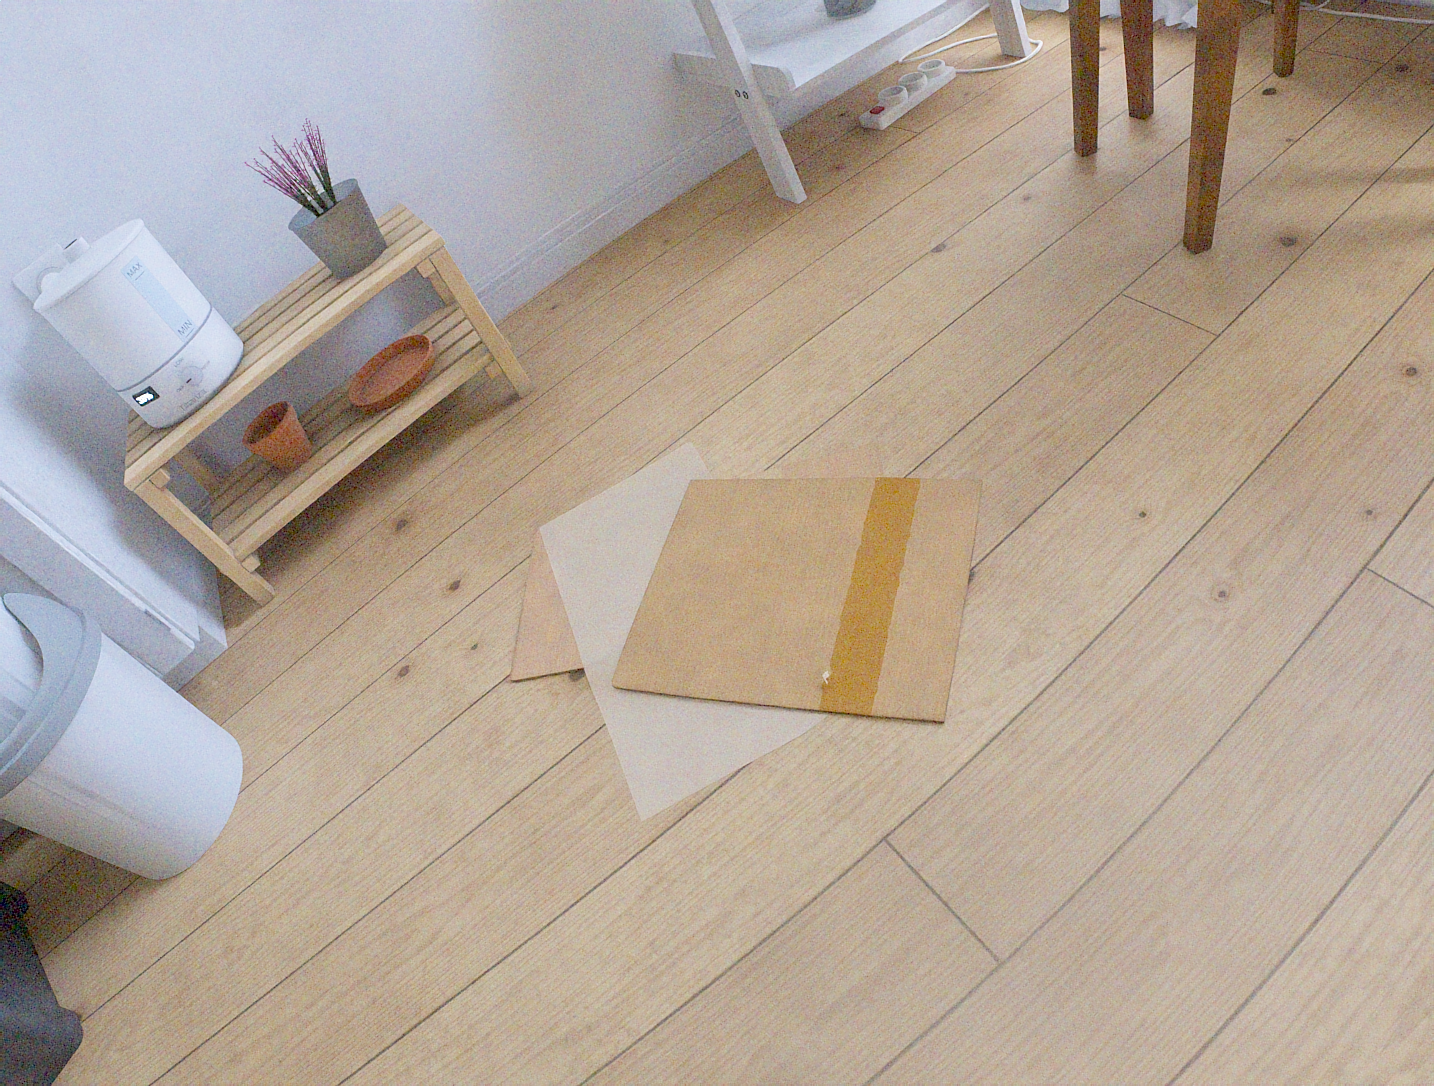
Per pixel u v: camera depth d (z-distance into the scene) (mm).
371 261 1073
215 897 837
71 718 728
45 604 768
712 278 1250
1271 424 753
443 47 1140
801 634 791
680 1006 616
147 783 810
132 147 977
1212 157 839
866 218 1216
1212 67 764
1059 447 830
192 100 991
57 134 918
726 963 627
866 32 1201
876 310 1068
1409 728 543
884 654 749
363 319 1286
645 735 789
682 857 698
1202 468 752
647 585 901
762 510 906
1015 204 1118
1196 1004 493
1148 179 1057
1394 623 594
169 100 975
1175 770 597
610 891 699
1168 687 639
